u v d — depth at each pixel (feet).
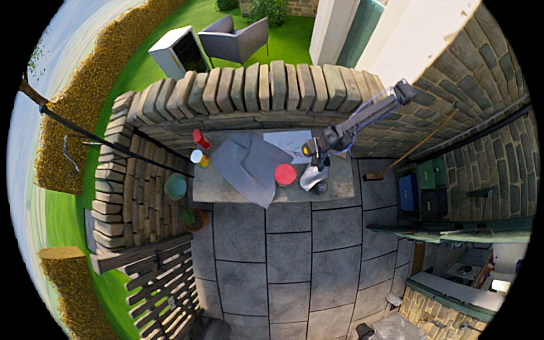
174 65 4.493
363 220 4.945
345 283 4.346
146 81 6.673
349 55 4.274
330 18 3.460
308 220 4.999
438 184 3.412
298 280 4.464
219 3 8.067
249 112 2.627
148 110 2.112
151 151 3.285
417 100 1.729
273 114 2.710
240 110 2.561
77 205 4.614
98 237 1.485
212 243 4.803
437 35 0.574
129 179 2.455
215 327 3.323
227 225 4.965
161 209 3.582
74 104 3.457
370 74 2.208
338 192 2.695
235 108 2.637
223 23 4.557
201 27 8.077
